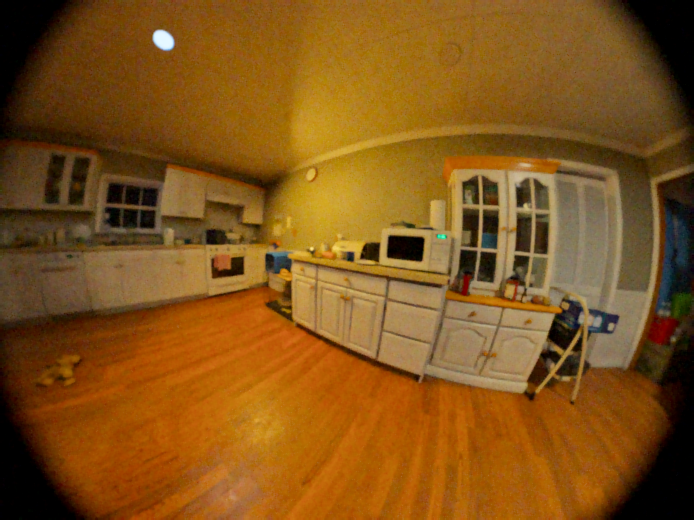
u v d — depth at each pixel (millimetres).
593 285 475
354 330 1163
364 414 674
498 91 553
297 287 1521
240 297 2203
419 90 809
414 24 342
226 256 2074
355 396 811
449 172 1045
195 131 1124
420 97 874
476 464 255
